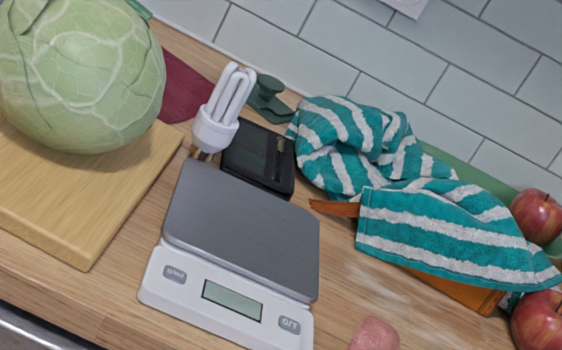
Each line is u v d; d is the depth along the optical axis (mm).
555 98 1113
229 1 1111
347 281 808
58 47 645
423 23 1089
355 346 666
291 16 1106
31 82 646
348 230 894
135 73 677
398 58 1114
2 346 624
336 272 812
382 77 1128
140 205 747
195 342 632
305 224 807
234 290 681
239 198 788
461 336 824
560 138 1136
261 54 1134
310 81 1143
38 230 626
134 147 788
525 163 1159
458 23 1084
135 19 698
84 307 610
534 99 1117
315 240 791
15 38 647
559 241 1078
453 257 843
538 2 1060
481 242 833
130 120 686
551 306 848
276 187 868
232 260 698
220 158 890
